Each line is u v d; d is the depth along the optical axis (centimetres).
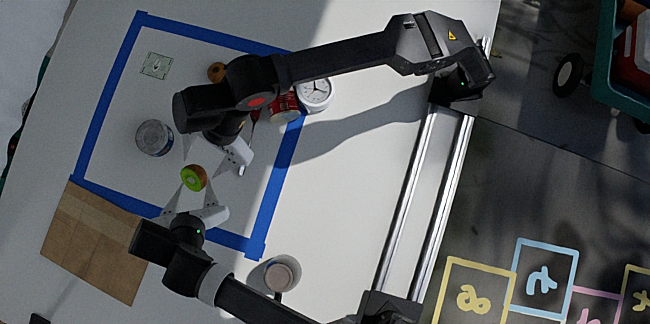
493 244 168.9
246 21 99.2
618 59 143.2
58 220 92.7
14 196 93.7
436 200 94.5
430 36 57.3
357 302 91.8
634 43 132.8
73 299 91.0
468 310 165.6
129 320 90.6
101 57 98.0
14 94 91.6
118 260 91.8
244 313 50.7
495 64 178.0
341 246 93.2
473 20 99.8
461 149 93.8
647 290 166.7
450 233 169.3
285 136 95.9
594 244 169.1
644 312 165.5
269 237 93.2
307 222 93.7
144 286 91.6
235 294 51.4
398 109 96.9
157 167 94.8
